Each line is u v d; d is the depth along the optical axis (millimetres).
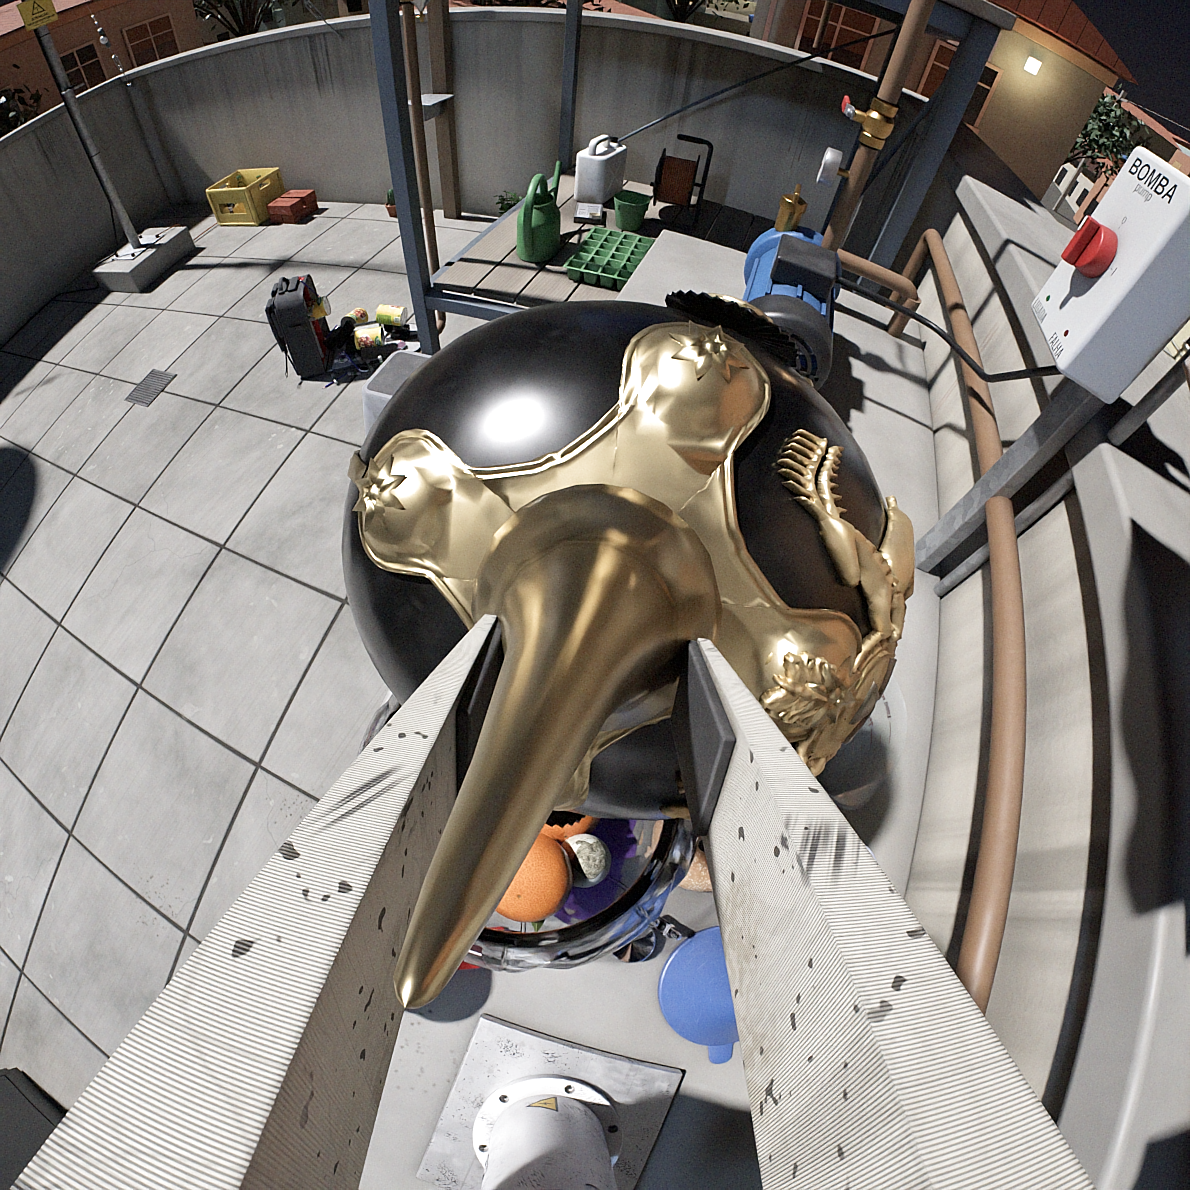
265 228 2362
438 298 1434
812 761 155
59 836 992
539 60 1585
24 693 1148
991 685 434
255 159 2260
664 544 96
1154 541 269
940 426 704
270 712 1235
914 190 743
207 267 2172
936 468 686
